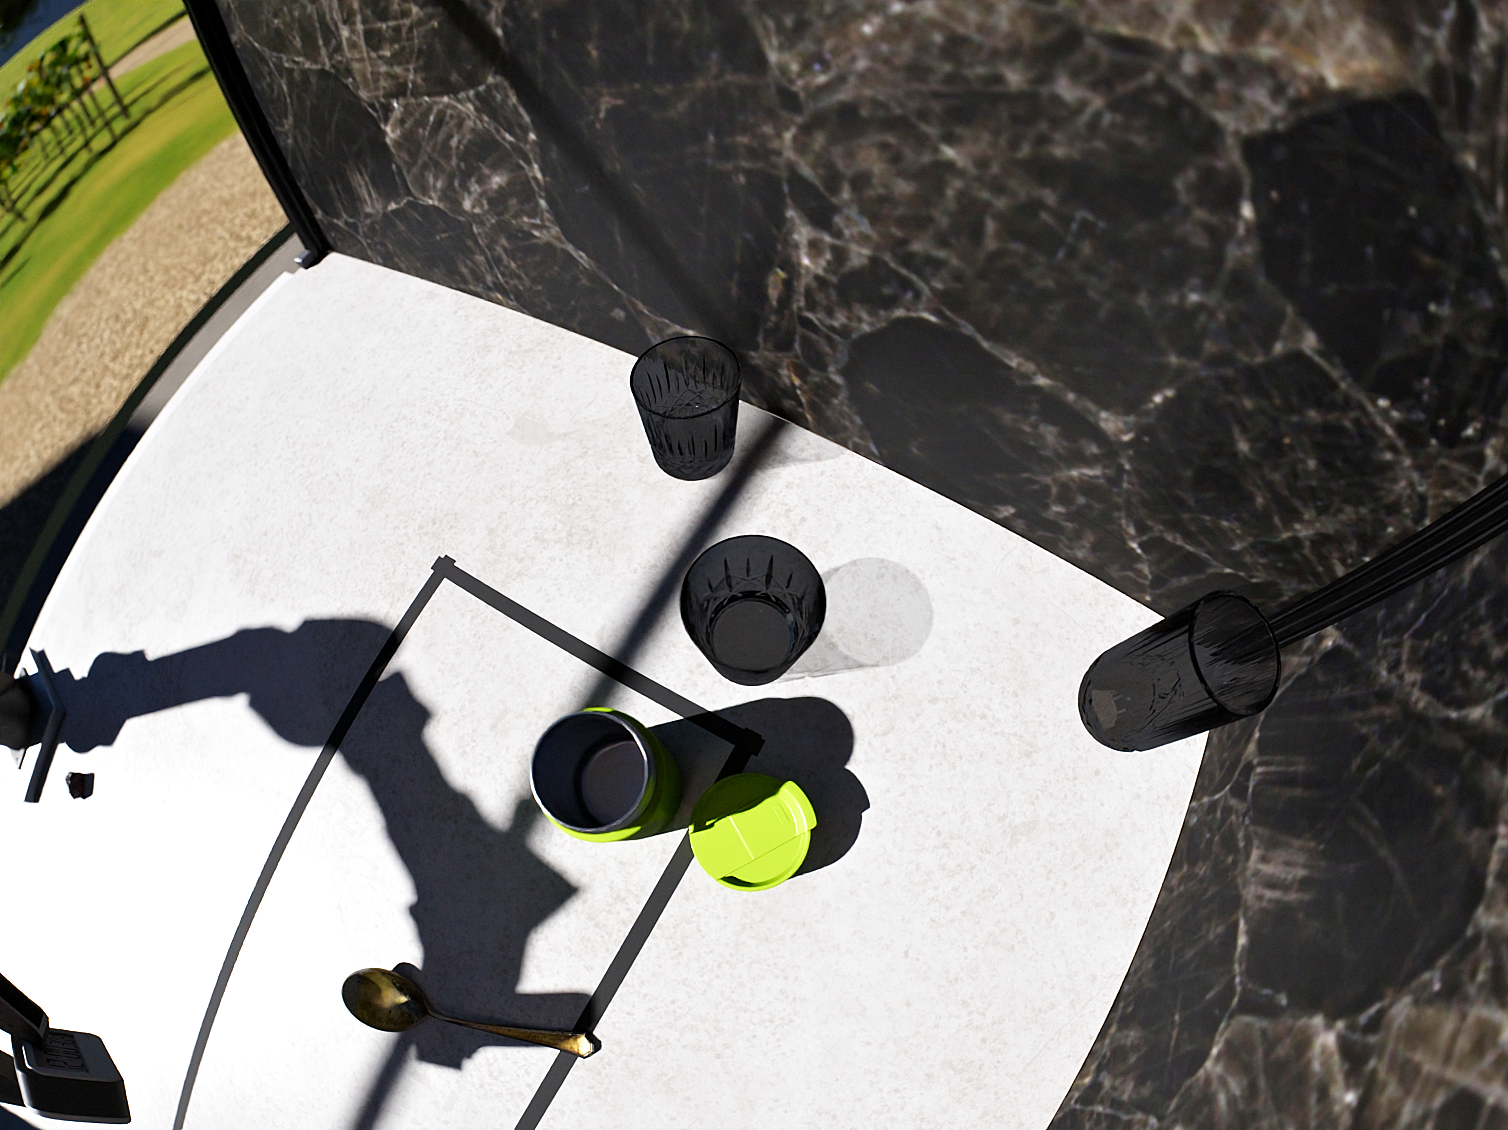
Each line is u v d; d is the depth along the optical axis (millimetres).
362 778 390
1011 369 350
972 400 390
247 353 526
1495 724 166
